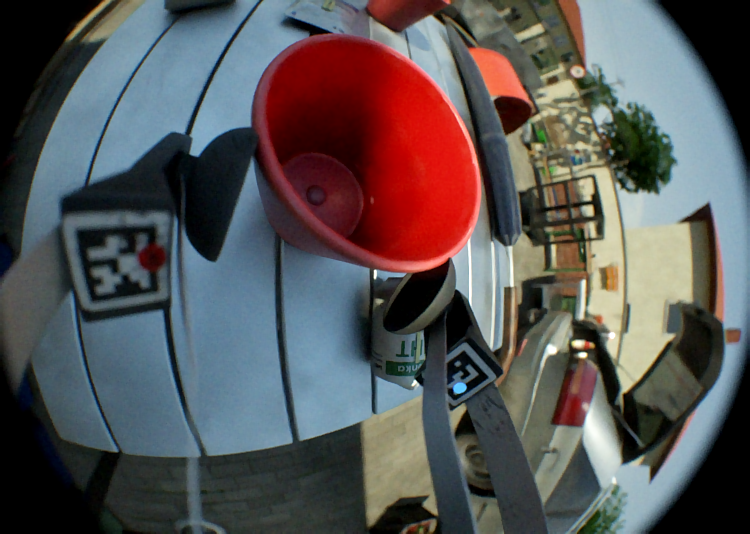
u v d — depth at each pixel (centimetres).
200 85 9.6
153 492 26.3
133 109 6.7
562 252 369.2
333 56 6.6
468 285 26.3
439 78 27.1
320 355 14.6
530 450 82.3
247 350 11.8
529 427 88.9
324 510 73.3
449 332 7.5
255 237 12.6
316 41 5.2
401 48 22.5
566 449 65.0
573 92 298.6
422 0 15.2
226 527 39.7
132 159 7.4
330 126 12.1
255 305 12.4
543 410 85.4
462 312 7.6
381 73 8.5
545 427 80.3
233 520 44.1
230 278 11.6
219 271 11.2
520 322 221.1
